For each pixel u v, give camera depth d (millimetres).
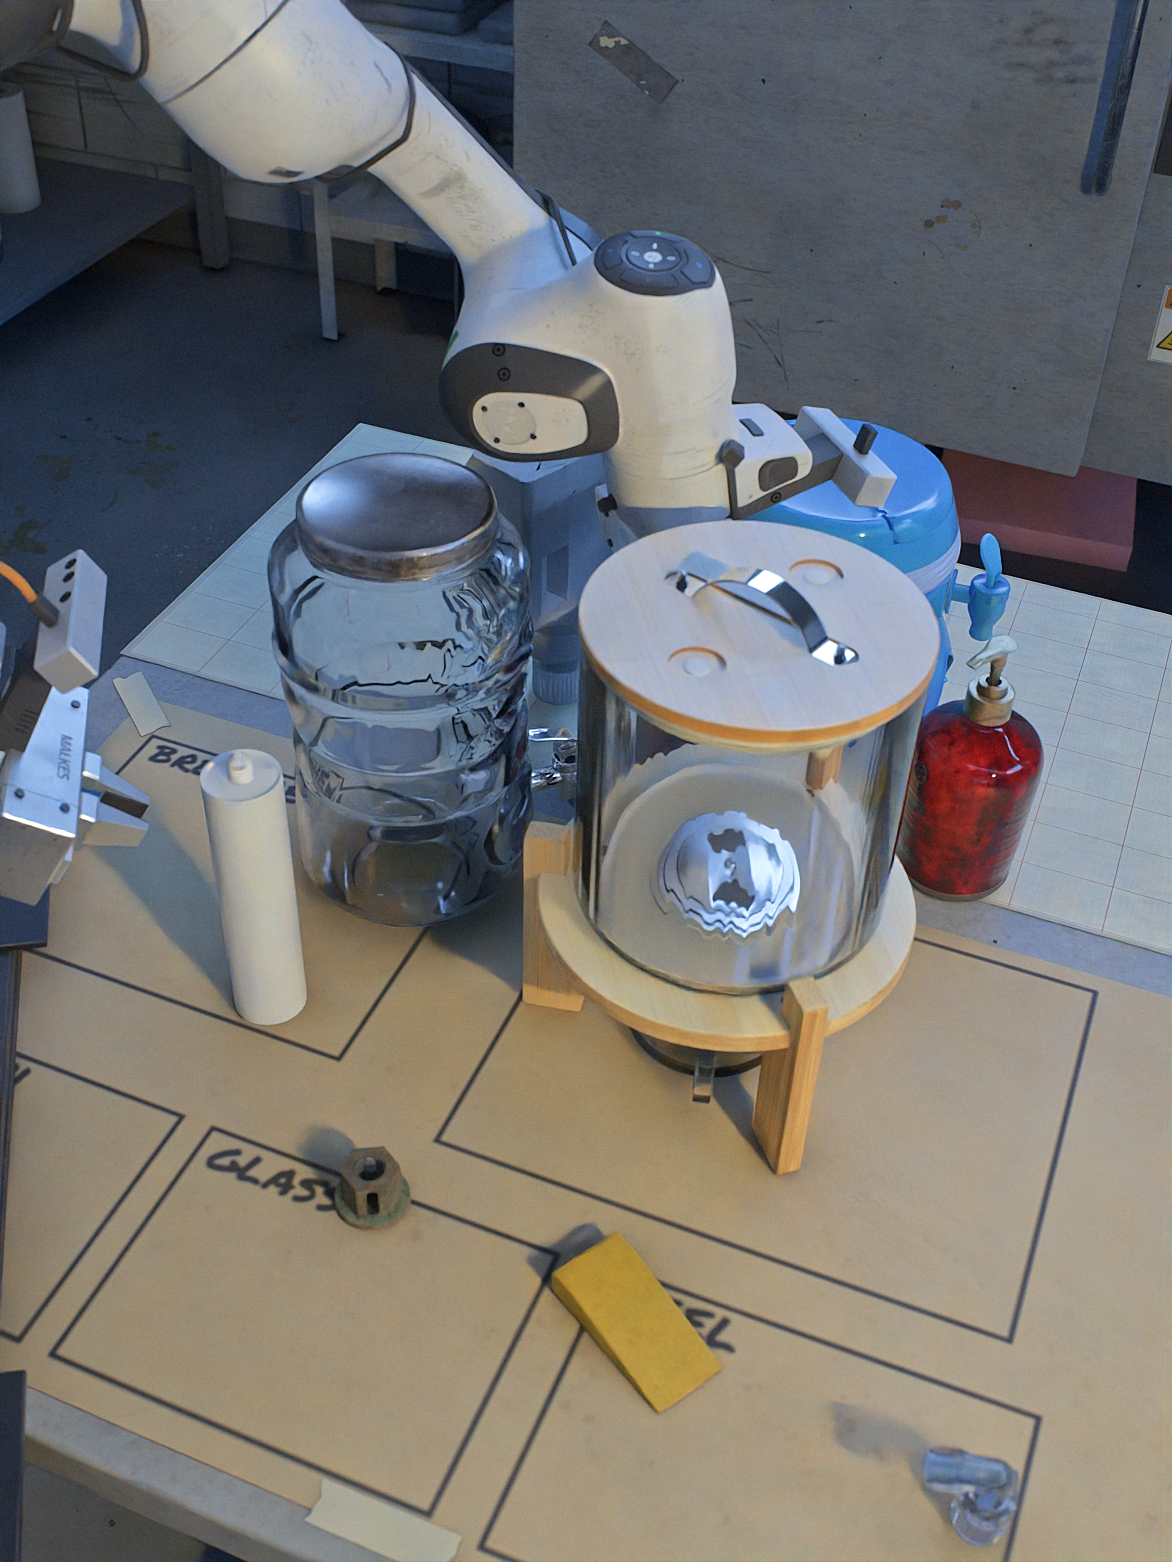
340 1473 915
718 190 2601
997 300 2539
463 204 1060
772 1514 904
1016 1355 980
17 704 961
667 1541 891
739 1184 1067
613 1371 966
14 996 1151
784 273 2643
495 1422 940
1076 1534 899
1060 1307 1005
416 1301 997
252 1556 906
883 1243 1036
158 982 1180
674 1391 955
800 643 933
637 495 1075
